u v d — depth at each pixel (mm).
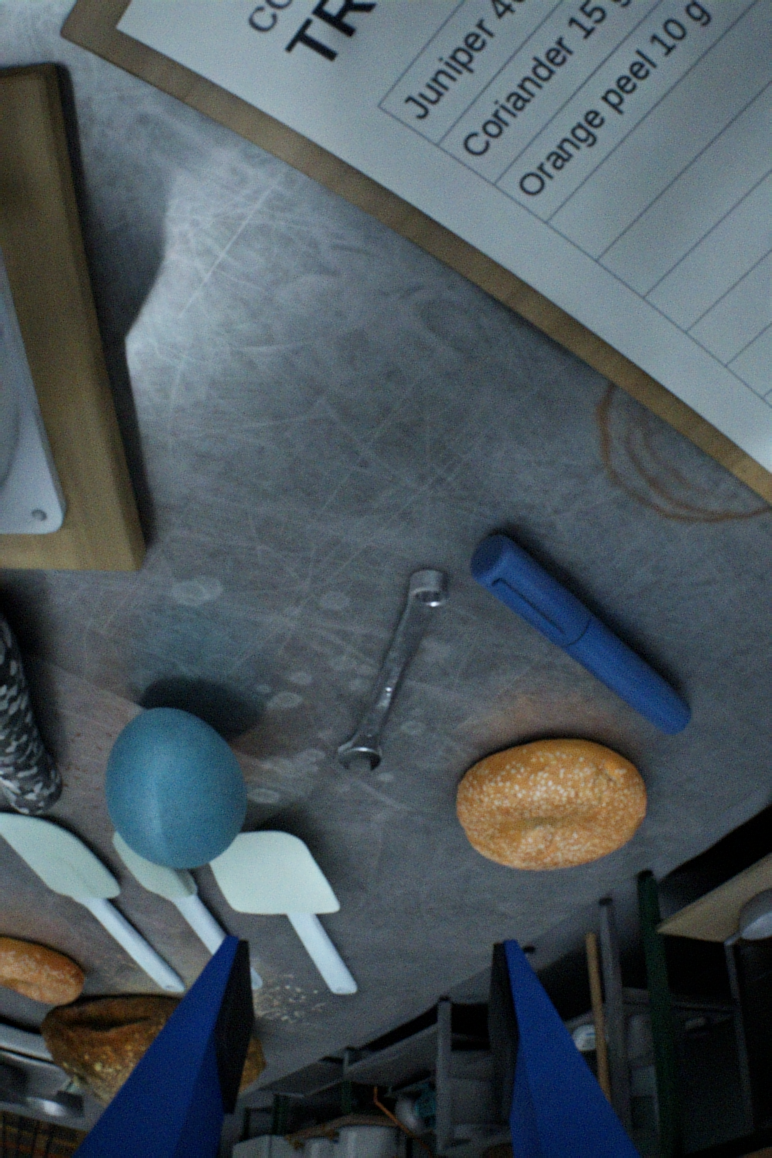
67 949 605
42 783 396
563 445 287
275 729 396
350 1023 684
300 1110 4655
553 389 273
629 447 286
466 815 404
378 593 335
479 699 377
